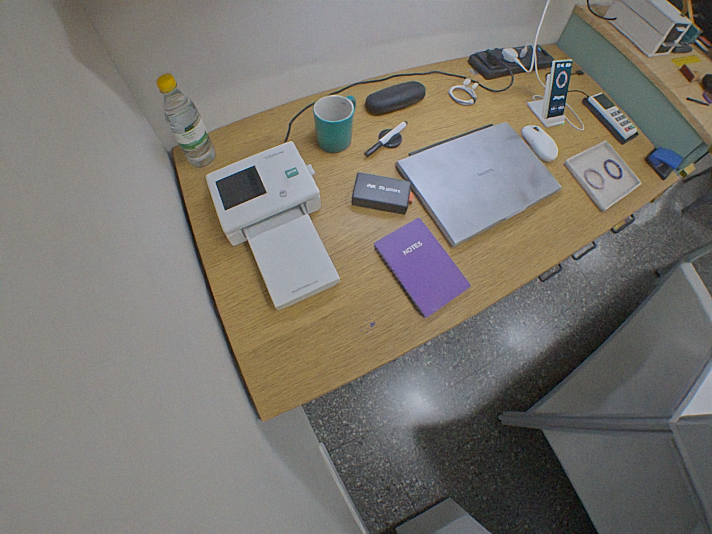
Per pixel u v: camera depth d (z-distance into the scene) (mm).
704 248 1117
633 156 746
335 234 617
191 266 558
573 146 737
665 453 897
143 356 262
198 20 478
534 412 961
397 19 659
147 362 264
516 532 1004
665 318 1102
